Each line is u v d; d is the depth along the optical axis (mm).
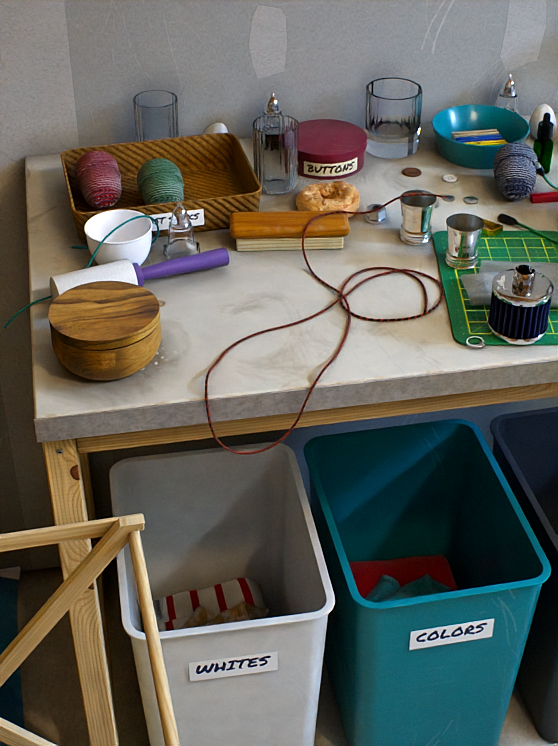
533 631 2008
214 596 2095
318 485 1930
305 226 1599
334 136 1806
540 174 1724
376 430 2042
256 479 2043
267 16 1795
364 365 1411
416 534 2187
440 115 1870
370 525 2152
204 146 1791
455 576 2204
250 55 1827
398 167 1818
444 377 1407
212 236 1652
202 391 1371
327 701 2128
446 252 1578
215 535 2098
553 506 2211
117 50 1784
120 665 2193
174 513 2055
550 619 1913
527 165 1700
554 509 2216
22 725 2021
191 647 1712
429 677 1861
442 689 1888
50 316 1370
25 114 1815
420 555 2219
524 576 1864
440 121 1870
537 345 1443
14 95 1794
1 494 2242
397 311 1502
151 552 2095
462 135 1853
